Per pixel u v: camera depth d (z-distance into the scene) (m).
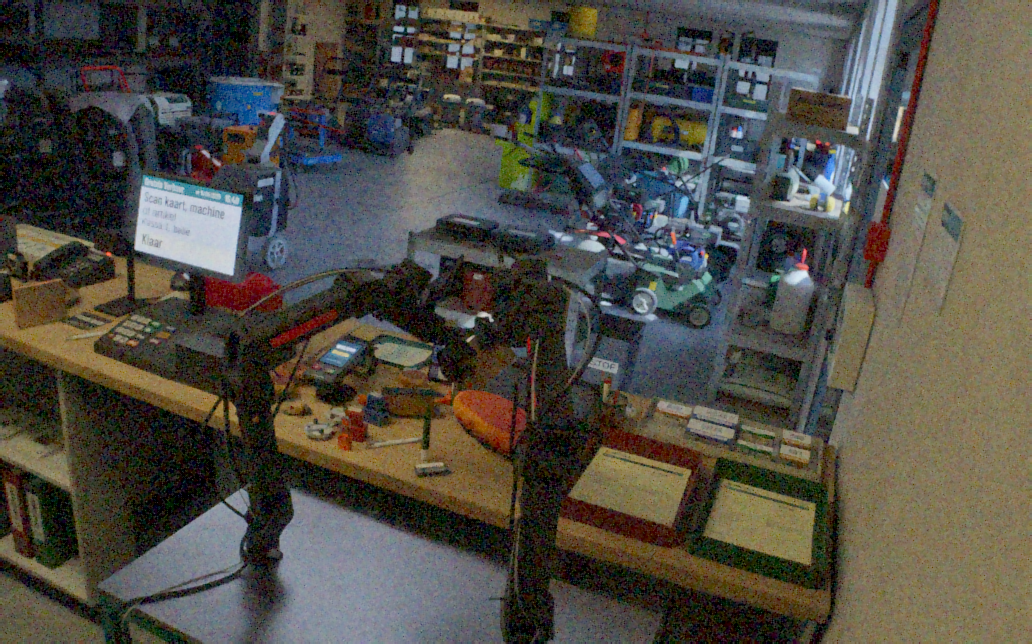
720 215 6.725
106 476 2.153
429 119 13.426
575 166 5.769
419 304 1.386
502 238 3.945
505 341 1.379
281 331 1.256
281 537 1.472
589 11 8.771
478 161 11.502
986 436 0.744
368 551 1.472
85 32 10.788
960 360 0.927
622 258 5.969
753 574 1.414
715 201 6.680
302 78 16.051
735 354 4.754
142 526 2.232
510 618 1.207
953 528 0.773
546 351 1.173
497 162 11.625
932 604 0.769
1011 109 0.924
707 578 1.404
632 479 1.684
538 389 1.137
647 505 1.592
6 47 9.075
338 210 7.651
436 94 17.109
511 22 16.080
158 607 1.238
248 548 1.377
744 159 8.593
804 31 13.550
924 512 0.913
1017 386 0.685
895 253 1.763
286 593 1.325
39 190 5.763
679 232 5.649
